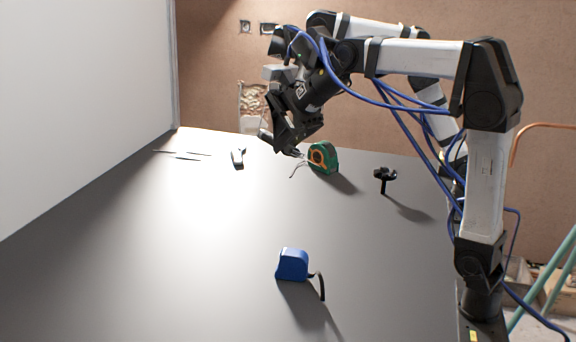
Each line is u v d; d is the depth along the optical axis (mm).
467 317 863
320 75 916
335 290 938
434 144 2475
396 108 760
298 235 1114
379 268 1011
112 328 817
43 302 867
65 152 1196
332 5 2341
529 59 2220
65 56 1148
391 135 2512
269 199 1269
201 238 1083
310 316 867
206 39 2560
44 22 1068
